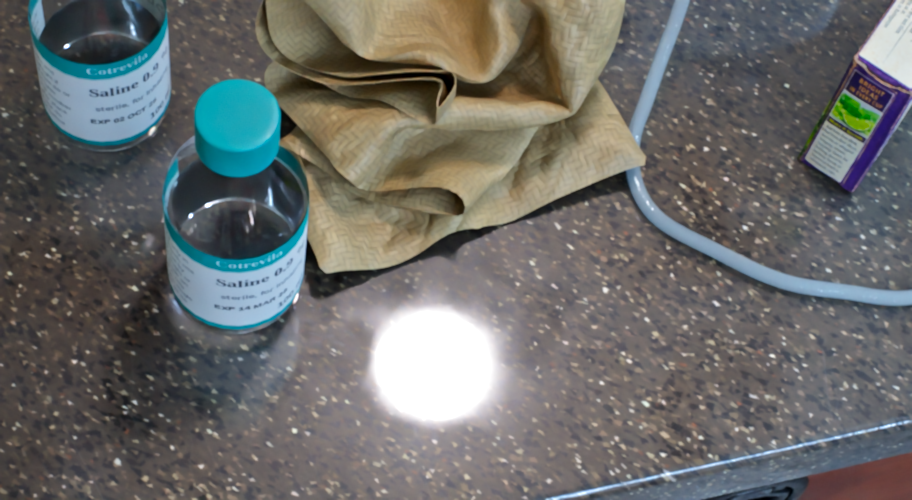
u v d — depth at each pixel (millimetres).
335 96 604
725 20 681
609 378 596
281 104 611
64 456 556
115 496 552
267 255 533
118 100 581
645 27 674
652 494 591
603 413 589
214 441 566
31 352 573
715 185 641
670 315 611
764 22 683
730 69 669
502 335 599
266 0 580
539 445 580
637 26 674
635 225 628
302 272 582
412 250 607
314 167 611
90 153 614
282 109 633
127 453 560
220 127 494
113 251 596
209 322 574
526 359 595
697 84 663
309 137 602
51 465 554
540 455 578
